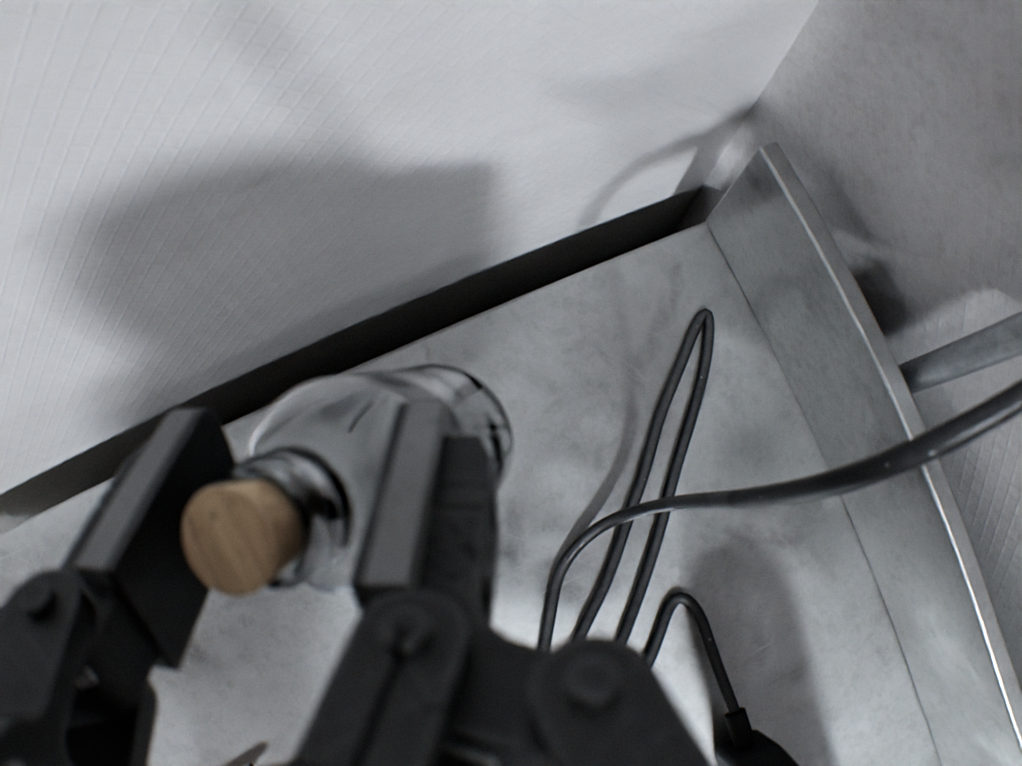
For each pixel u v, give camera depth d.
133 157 0.190
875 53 0.257
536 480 0.365
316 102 0.213
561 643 0.065
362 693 0.061
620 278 0.389
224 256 0.278
